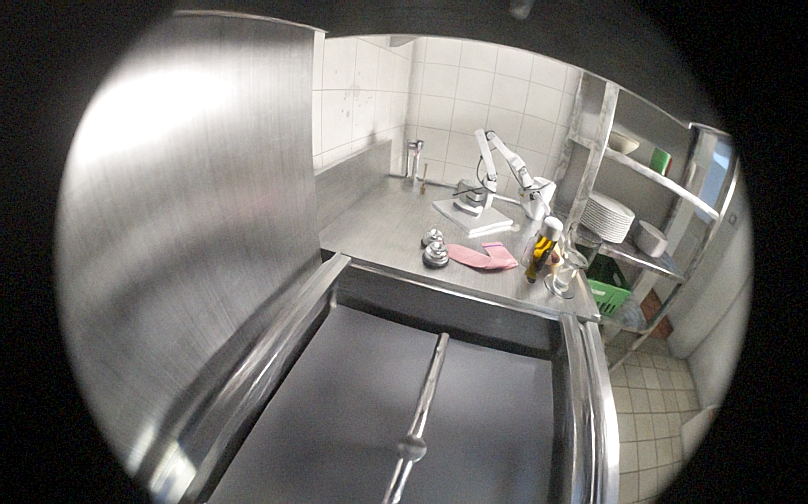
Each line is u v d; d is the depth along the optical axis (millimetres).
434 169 1174
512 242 662
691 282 1358
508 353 522
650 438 768
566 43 205
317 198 561
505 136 983
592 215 782
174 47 107
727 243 898
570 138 829
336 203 656
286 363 448
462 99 949
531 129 925
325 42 400
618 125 753
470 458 336
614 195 928
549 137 915
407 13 244
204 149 199
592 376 345
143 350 160
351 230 634
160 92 121
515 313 481
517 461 324
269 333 353
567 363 364
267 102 259
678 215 803
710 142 510
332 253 563
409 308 562
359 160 711
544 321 469
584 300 491
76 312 82
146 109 115
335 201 647
